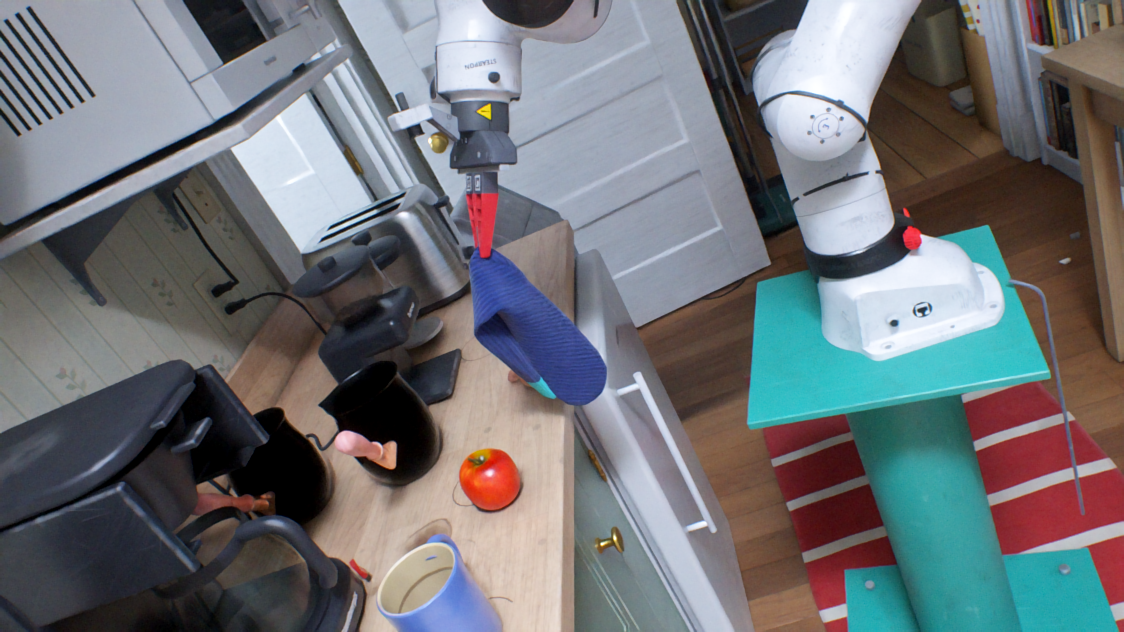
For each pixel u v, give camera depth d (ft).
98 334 3.702
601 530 3.477
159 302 4.169
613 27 8.006
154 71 2.959
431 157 8.268
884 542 5.578
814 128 2.661
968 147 9.725
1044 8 7.555
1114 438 5.503
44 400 3.300
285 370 4.789
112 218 3.575
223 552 2.386
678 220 9.000
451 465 3.262
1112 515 5.032
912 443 3.513
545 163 8.503
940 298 3.170
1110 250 5.555
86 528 2.050
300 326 5.131
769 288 4.059
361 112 8.224
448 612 2.199
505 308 2.719
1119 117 4.805
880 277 3.173
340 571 2.763
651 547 4.214
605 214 8.813
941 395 2.981
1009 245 7.784
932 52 11.308
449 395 3.715
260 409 4.420
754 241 9.207
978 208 8.541
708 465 7.020
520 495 2.903
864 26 2.664
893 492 3.745
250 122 3.077
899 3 2.659
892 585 5.235
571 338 2.964
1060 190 8.181
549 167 8.528
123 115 3.040
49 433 2.377
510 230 6.920
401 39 7.739
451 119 2.630
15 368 3.229
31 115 3.039
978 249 3.581
